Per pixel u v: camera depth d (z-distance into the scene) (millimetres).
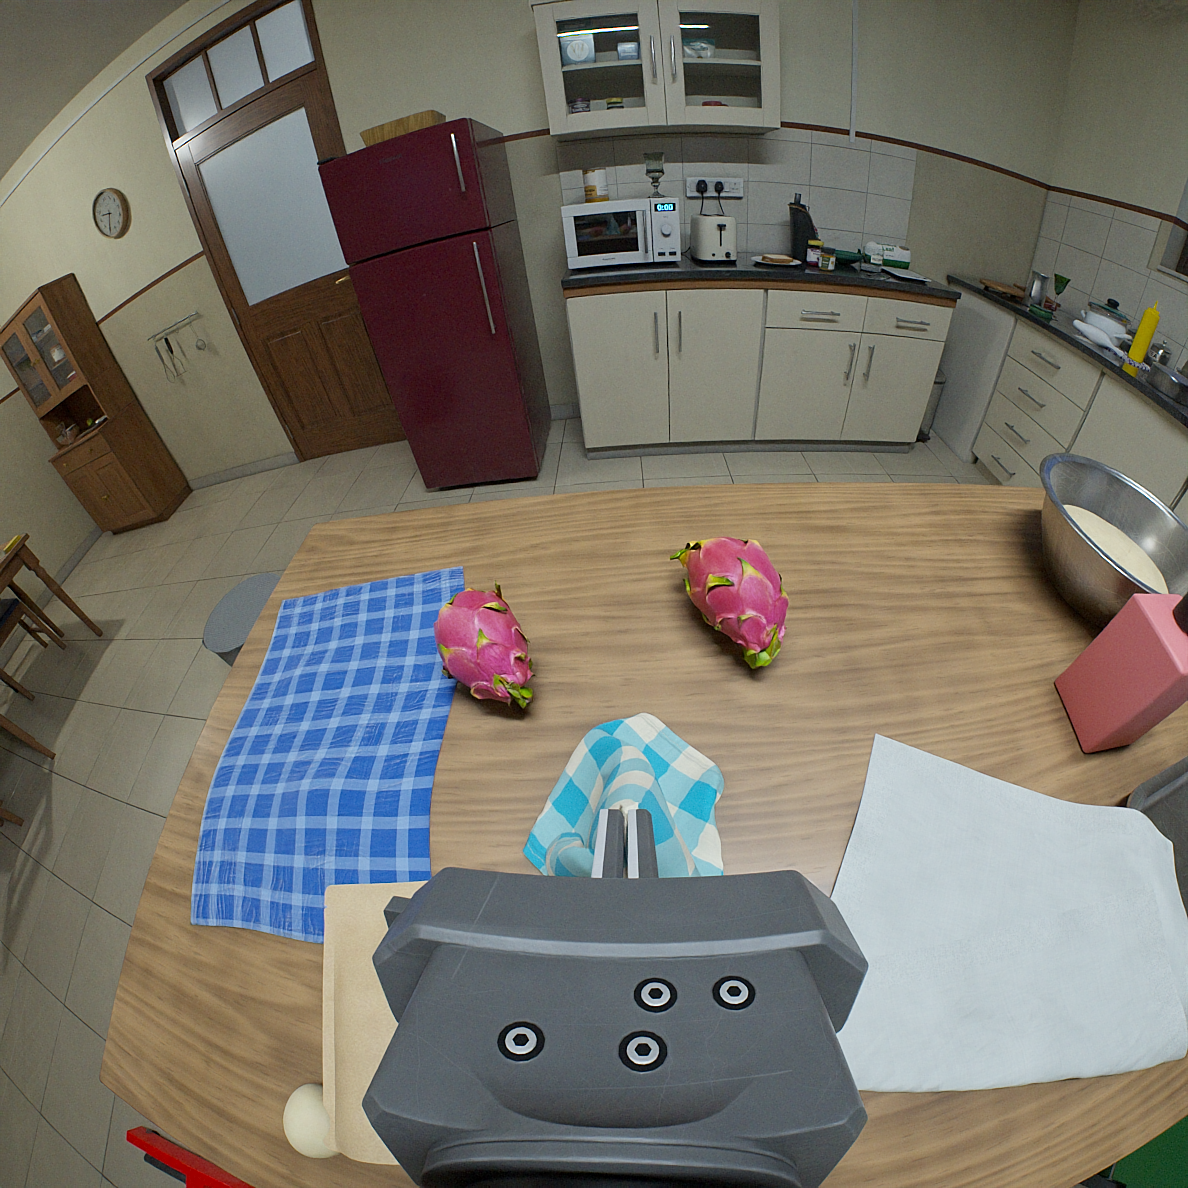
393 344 1560
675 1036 59
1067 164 1004
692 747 330
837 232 1645
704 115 1170
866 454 2037
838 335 1602
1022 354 1380
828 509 495
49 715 1416
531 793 319
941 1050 152
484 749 346
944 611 382
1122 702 223
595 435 2030
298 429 2486
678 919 86
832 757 309
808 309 1538
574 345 1714
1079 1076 108
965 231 1496
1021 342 1366
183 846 289
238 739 362
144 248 1452
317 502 2266
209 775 338
